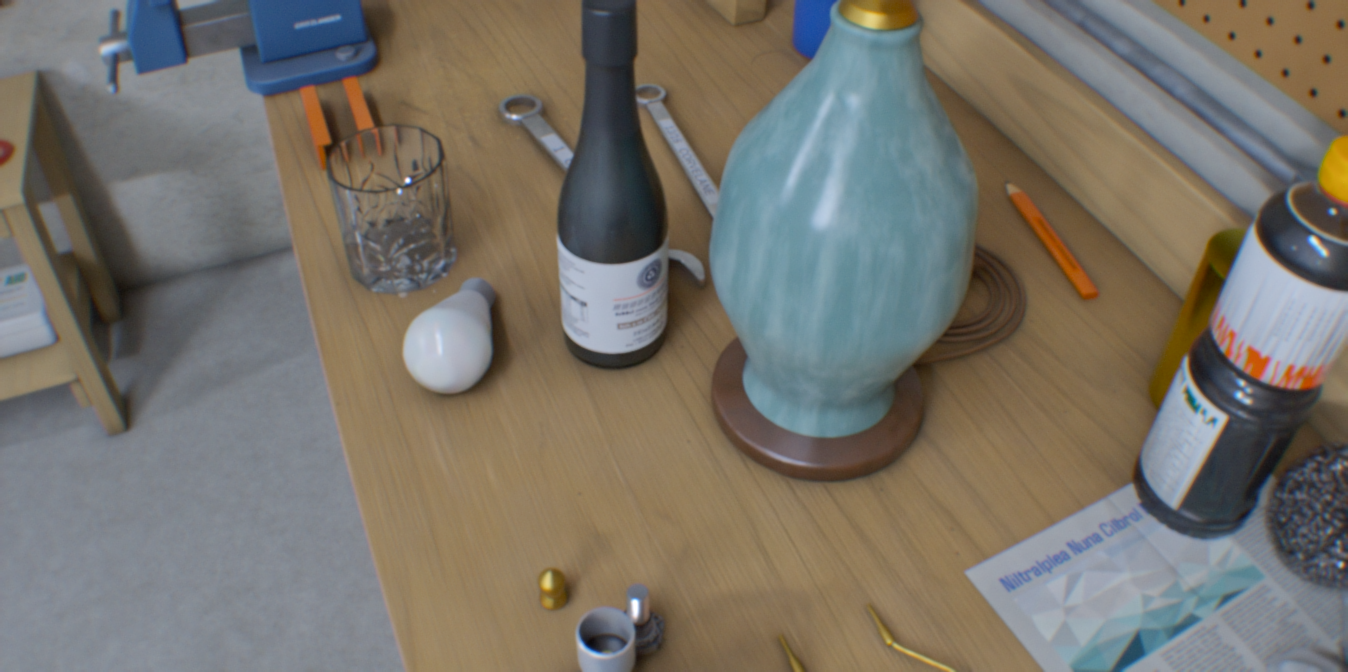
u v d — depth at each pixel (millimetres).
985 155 941
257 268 2181
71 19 1729
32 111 1633
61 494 1727
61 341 1779
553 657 571
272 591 1615
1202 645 579
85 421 1852
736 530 638
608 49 585
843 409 654
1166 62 784
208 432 1848
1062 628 589
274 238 2203
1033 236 857
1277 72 659
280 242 2216
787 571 617
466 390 715
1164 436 622
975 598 605
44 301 1602
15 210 1484
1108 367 748
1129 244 845
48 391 1902
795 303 567
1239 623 589
